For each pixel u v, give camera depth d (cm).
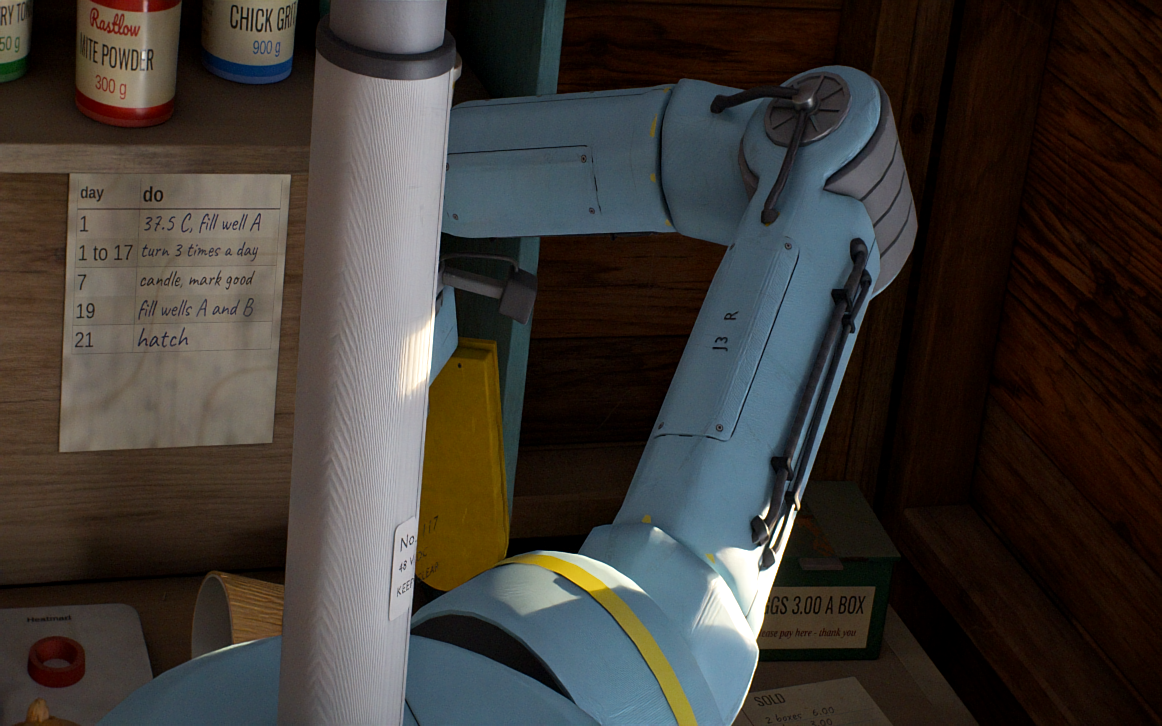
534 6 186.5
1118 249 217.1
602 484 232.9
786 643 218.0
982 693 241.8
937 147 243.8
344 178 78.7
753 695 209.8
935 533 236.1
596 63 224.7
